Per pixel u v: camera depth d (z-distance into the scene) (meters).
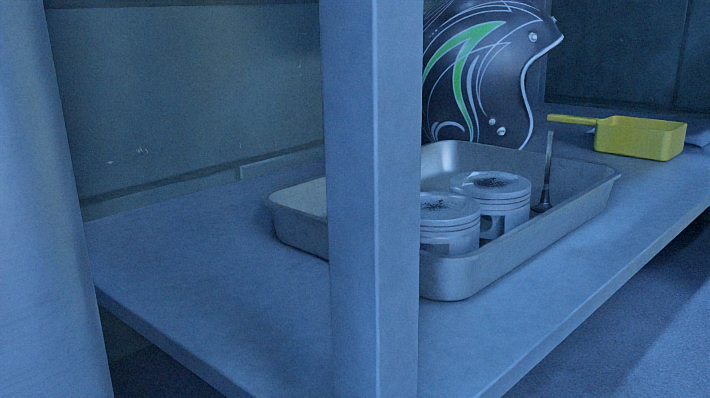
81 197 0.766
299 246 0.618
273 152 0.987
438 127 0.928
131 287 0.551
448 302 0.510
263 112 0.953
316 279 0.558
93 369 0.168
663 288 1.031
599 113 1.318
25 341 0.147
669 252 1.175
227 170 0.926
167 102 0.827
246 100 0.924
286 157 1.008
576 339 0.884
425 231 0.534
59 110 0.153
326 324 0.480
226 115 0.903
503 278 0.551
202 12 0.837
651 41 1.309
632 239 0.632
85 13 0.723
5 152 0.135
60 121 0.153
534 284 0.538
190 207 0.767
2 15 0.131
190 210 0.756
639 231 0.653
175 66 0.824
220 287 0.547
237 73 0.901
